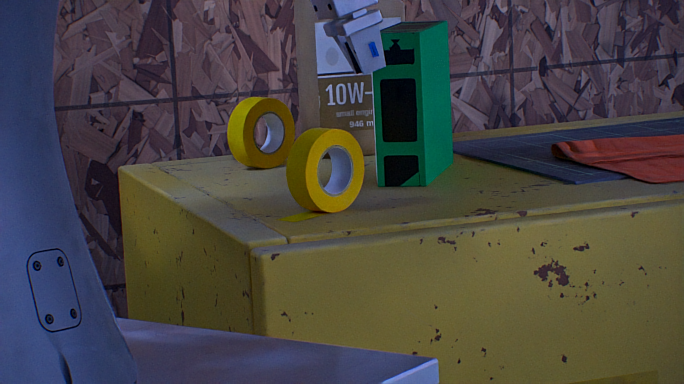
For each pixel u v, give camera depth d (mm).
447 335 1365
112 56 1893
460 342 1369
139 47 1902
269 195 1540
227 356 1036
